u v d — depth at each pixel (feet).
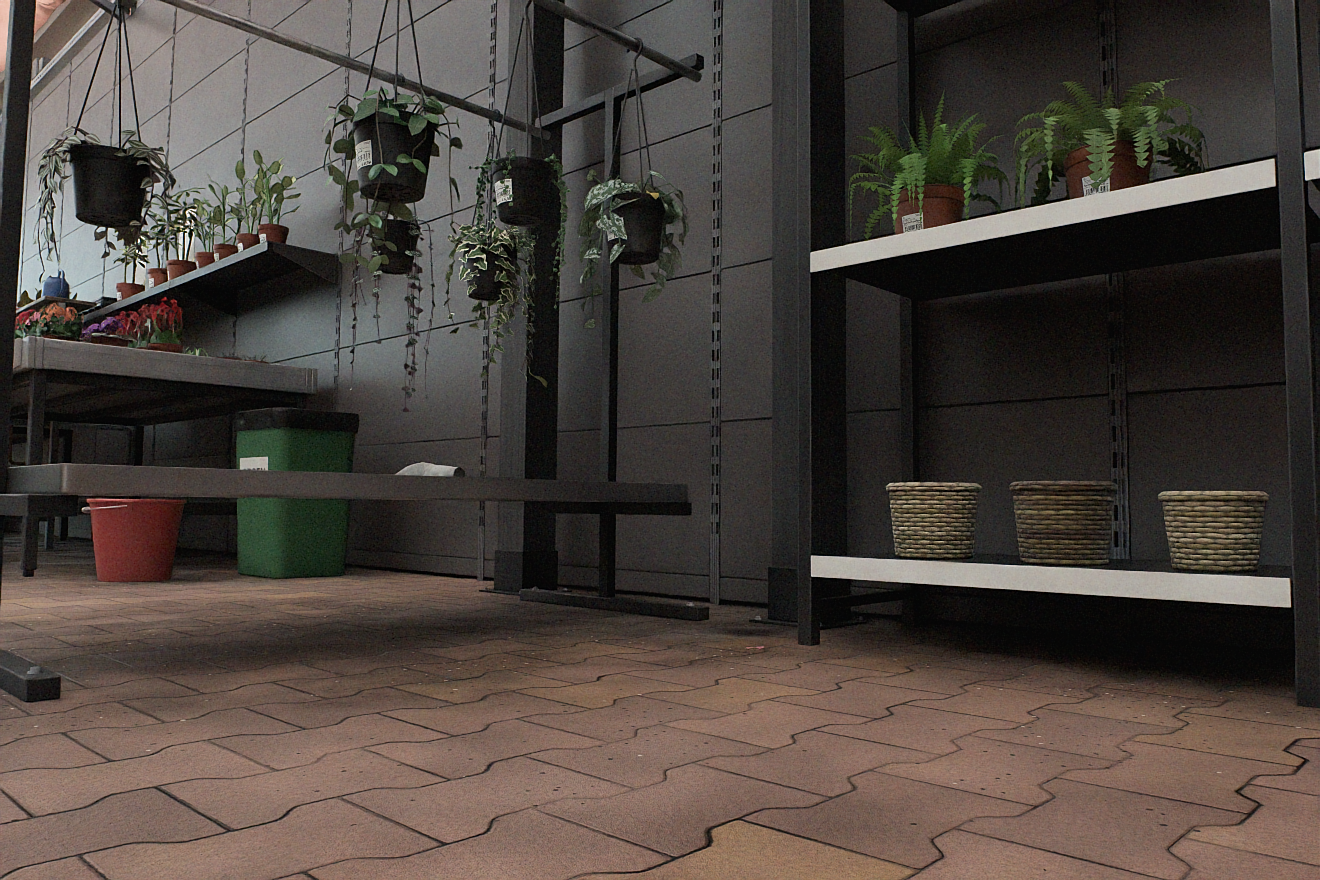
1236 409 5.546
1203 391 5.670
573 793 2.767
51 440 15.845
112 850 2.259
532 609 7.599
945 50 6.942
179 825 2.444
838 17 7.168
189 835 2.372
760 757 3.183
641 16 9.136
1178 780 2.929
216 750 3.191
